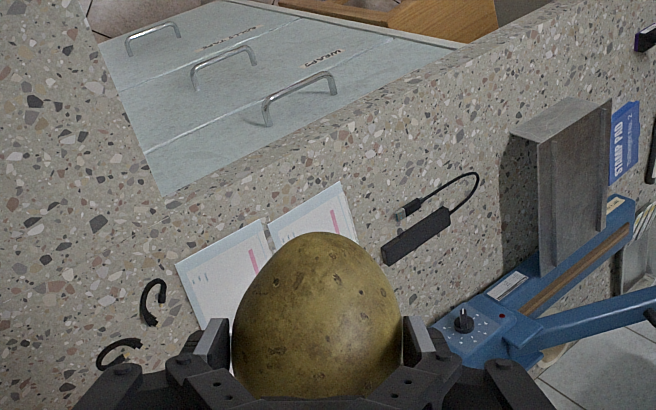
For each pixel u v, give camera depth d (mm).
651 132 998
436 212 732
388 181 673
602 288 1091
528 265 861
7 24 407
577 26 781
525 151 807
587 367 1052
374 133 637
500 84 730
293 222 611
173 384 187
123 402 175
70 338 512
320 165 608
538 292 852
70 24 430
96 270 505
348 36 916
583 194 822
